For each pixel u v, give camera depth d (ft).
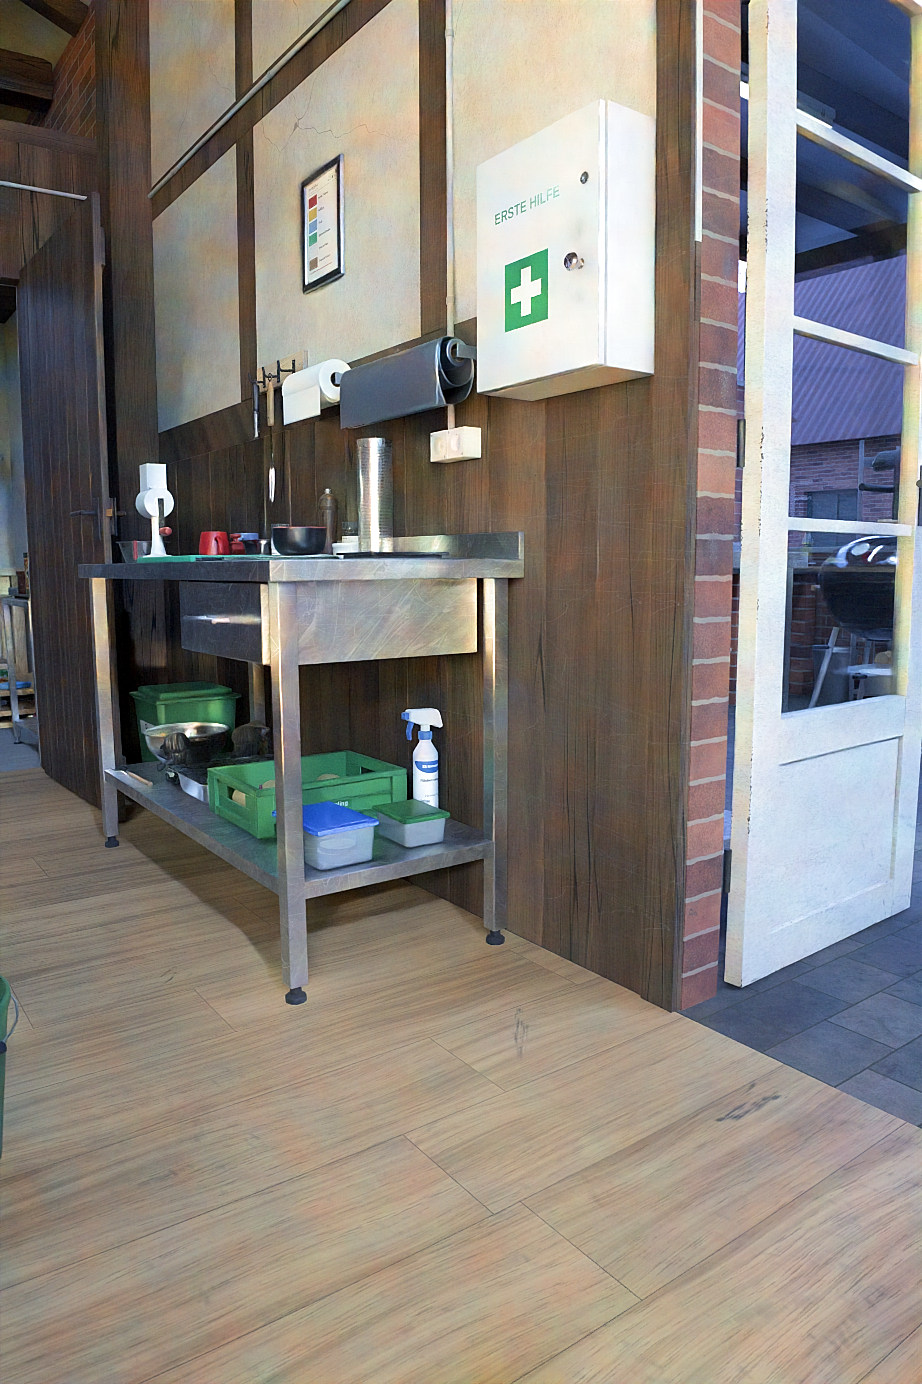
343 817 6.526
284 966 6.128
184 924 7.502
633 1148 4.556
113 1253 3.814
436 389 6.774
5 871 8.785
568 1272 3.725
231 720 10.747
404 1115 4.858
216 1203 4.149
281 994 6.267
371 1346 3.351
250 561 5.824
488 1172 4.382
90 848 9.535
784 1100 4.948
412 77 7.456
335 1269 3.746
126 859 9.179
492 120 6.701
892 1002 6.051
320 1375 3.218
